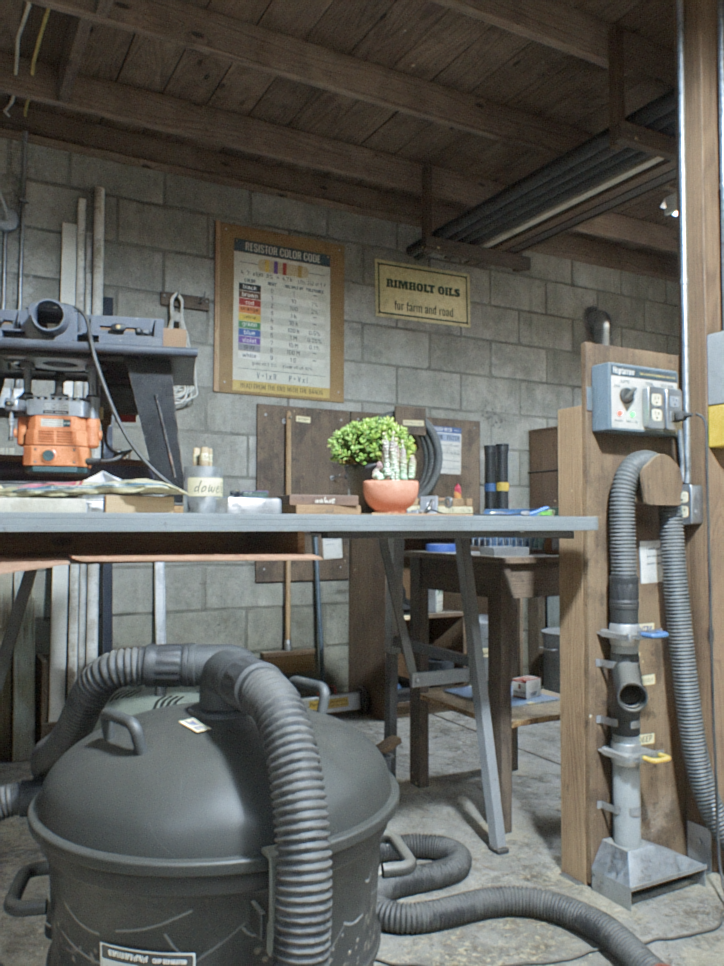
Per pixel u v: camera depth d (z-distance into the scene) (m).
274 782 0.872
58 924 0.984
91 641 3.131
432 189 3.846
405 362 4.109
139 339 1.727
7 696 3.003
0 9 2.692
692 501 2.047
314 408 3.825
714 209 2.109
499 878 1.981
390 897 1.834
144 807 0.915
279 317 3.767
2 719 2.983
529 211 3.470
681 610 1.991
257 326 3.711
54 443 1.759
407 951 1.642
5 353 1.663
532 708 2.456
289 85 3.156
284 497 1.524
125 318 1.793
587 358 1.987
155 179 3.516
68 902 0.959
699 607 2.068
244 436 3.670
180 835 0.893
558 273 4.643
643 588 2.050
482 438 4.330
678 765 2.086
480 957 1.620
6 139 3.232
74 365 1.850
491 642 2.323
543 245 4.682
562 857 2.014
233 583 3.615
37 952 1.634
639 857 1.874
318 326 3.865
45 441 1.759
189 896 0.890
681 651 1.985
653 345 5.005
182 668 1.243
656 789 2.044
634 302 4.938
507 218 3.529
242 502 1.432
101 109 3.102
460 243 3.820
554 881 1.965
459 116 3.183
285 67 2.820
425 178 3.785
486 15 2.501
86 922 0.936
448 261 4.272
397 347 4.089
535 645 4.353
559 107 3.314
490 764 2.170
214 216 3.646
